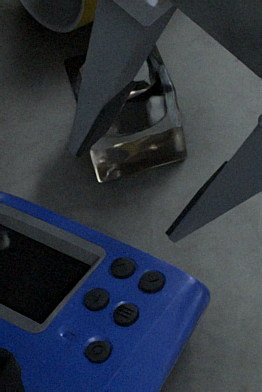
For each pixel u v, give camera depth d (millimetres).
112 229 560
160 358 461
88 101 377
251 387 481
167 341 466
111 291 482
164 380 460
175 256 541
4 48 681
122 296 479
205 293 482
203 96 619
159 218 560
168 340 466
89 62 364
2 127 629
